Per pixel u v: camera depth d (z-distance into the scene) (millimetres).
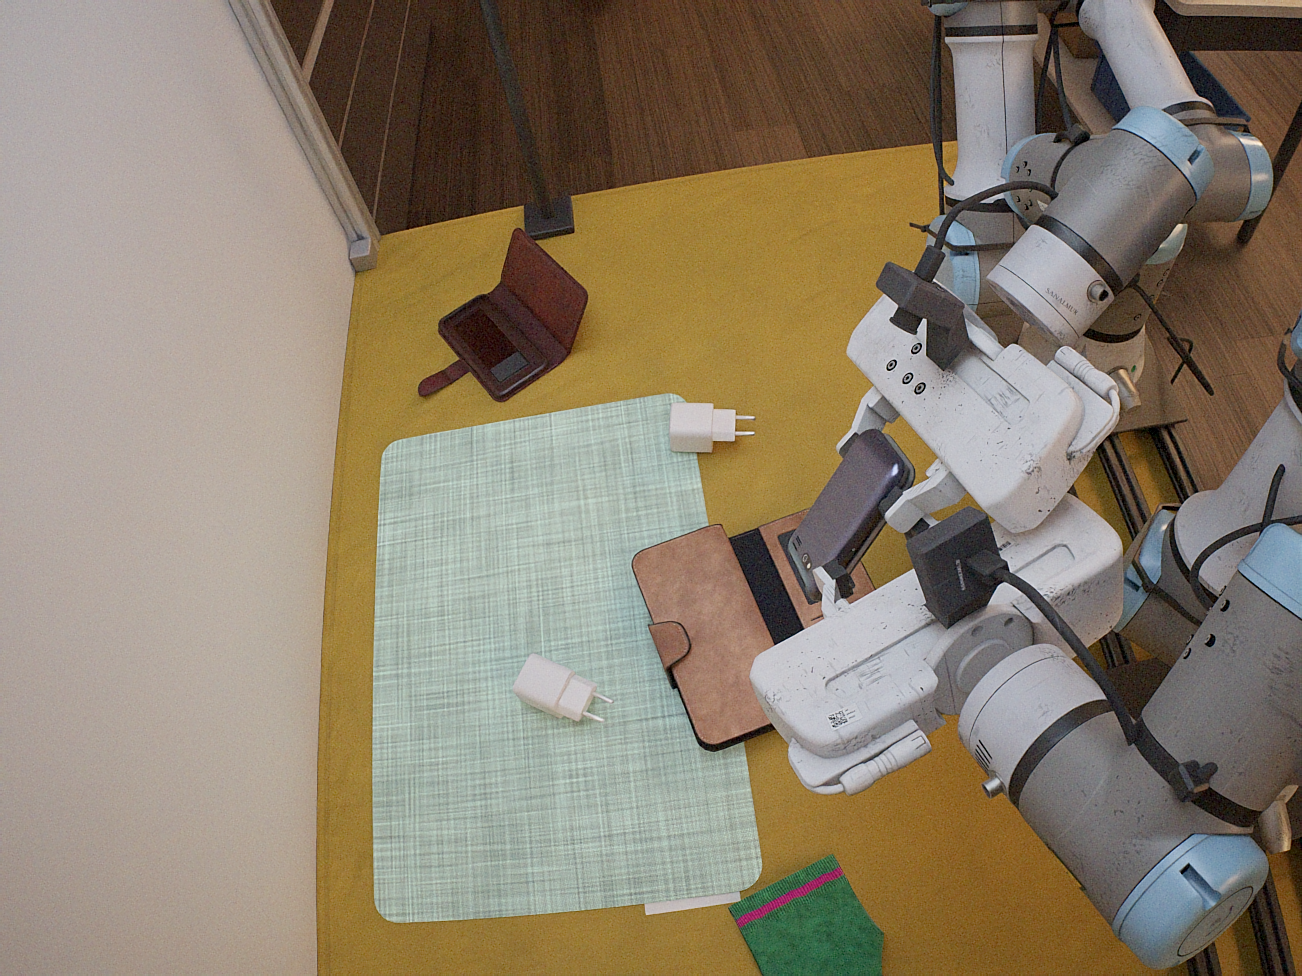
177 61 637
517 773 706
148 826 476
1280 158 1705
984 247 639
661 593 745
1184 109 485
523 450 871
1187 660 277
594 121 2503
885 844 637
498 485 854
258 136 794
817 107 2409
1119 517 744
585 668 746
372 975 632
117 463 518
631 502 824
